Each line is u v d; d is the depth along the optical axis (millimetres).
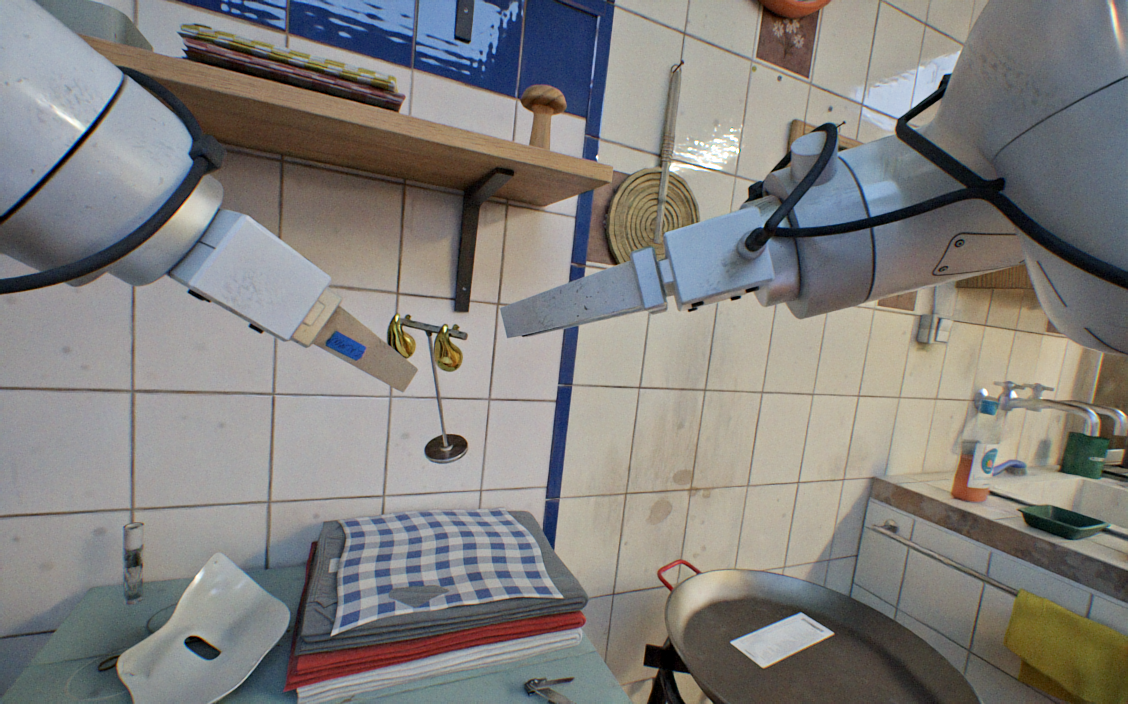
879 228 216
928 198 211
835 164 220
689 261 226
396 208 711
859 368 1163
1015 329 1407
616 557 962
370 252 706
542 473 869
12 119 143
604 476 922
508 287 794
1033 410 1383
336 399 717
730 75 901
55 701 465
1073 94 150
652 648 732
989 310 1339
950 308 1268
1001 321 1370
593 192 825
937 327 1197
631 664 1019
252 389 672
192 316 634
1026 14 157
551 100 604
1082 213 152
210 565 573
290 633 586
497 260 781
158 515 651
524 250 796
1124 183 143
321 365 702
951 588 1070
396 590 565
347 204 685
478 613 549
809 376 1100
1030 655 888
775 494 1113
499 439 827
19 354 573
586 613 953
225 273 187
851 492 1221
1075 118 150
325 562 612
